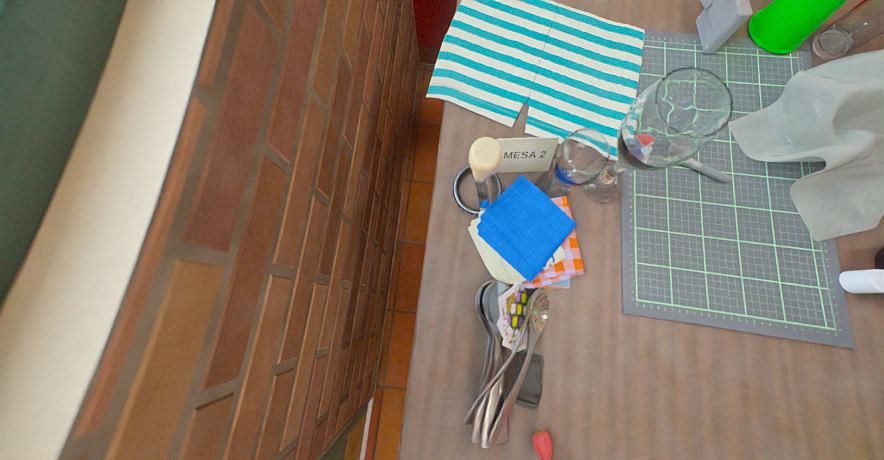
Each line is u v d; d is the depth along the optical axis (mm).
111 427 231
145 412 251
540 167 465
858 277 434
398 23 927
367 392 977
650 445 399
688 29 535
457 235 446
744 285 444
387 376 1097
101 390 219
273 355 414
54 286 223
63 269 225
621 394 409
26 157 220
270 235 379
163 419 266
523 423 397
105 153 244
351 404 810
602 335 424
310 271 493
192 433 298
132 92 255
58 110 232
